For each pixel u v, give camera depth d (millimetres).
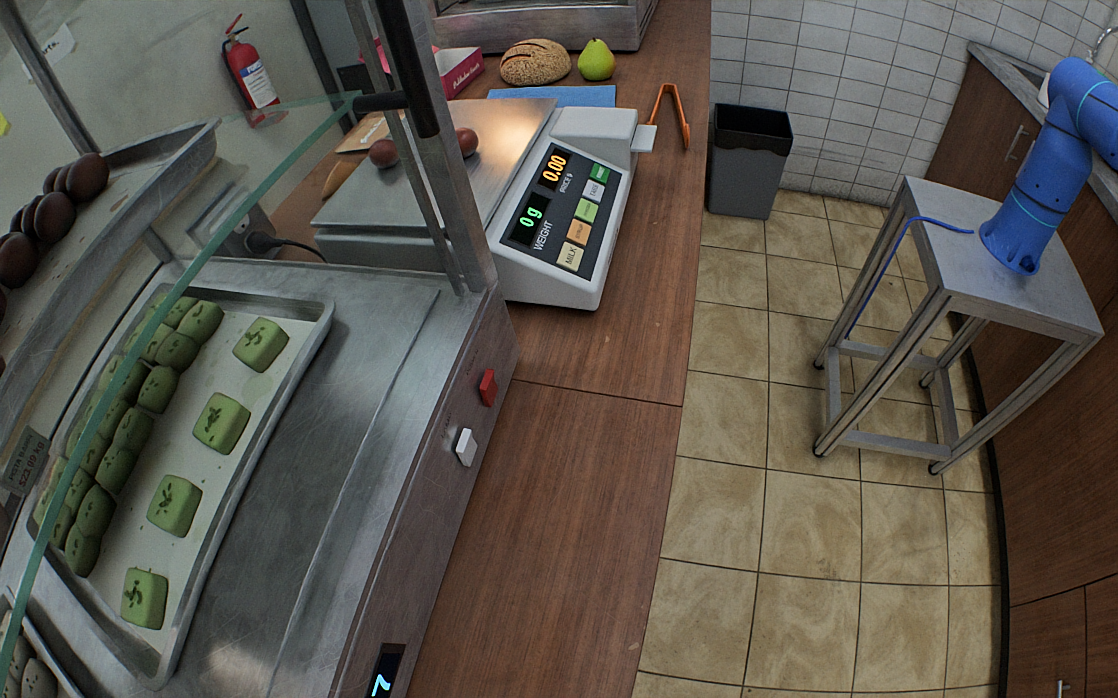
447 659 314
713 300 1654
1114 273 633
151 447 299
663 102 779
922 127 1527
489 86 891
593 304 476
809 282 1667
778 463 1280
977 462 1176
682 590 1108
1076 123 433
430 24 1752
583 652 313
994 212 773
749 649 997
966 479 1153
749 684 945
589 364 464
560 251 467
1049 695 540
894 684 868
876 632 961
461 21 931
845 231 1821
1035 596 736
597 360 466
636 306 502
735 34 1496
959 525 1078
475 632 327
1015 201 621
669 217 584
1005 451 1032
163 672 181
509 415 439
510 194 485
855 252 1744
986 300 645
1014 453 986
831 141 1740
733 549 1155
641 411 429
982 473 1152
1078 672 487
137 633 208
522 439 423
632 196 615
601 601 335
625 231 574
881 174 1778
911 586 1011
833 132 1703
